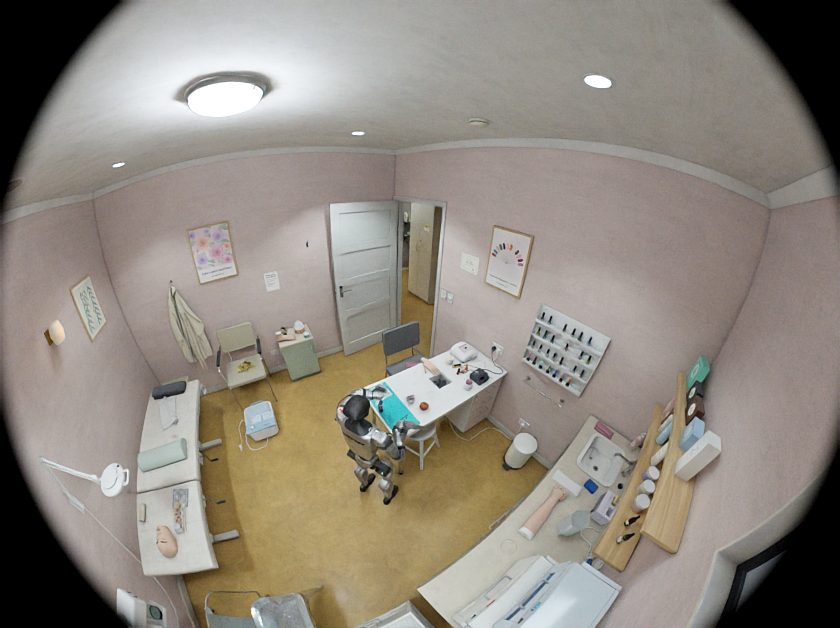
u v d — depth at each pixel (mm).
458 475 1933
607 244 1214
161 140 645
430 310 4661
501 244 1854
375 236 2900
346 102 892
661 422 933
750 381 353
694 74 153
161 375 1836
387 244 3055
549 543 771
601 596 270
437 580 657
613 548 457
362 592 956
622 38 192
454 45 415
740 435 288
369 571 1119
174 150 906
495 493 1761
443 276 2564
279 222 2226
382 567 1162
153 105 315
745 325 514
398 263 3345
